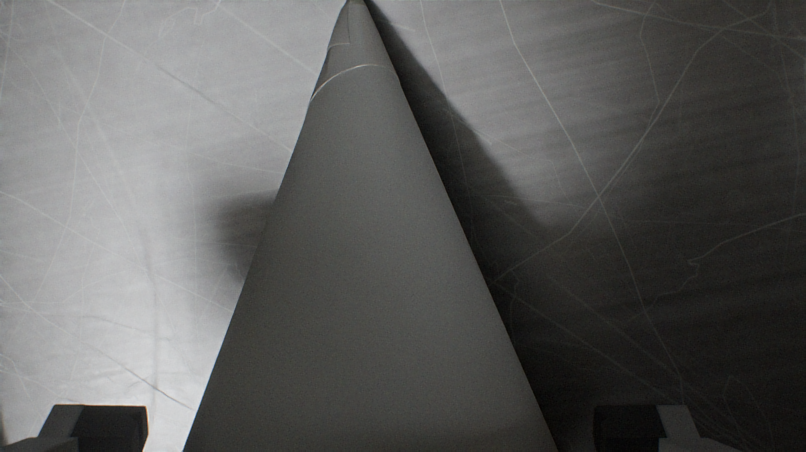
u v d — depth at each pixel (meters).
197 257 0.340
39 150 0.344
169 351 0.344
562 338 0.325
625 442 0.281
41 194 0.346
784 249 0.314
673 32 0.313
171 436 0.346
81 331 0.348
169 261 0.341
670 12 0.313
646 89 0.315
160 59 0.336
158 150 0.339
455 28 0.322
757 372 0.318
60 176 0.344
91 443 0.281
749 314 0.317
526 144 0.322
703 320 0.319
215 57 0.333
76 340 0.348
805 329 0.315
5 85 0.344
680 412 0.290
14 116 0.345
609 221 0.320
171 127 0.337
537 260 0.324
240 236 0.337
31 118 0.344
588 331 0.324
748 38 0.310
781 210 0.313
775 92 0.310
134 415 0.290
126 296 0.344
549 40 0.318
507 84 0.321
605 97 0.317
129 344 0.346
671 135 0.315
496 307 0.327
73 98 0.341
